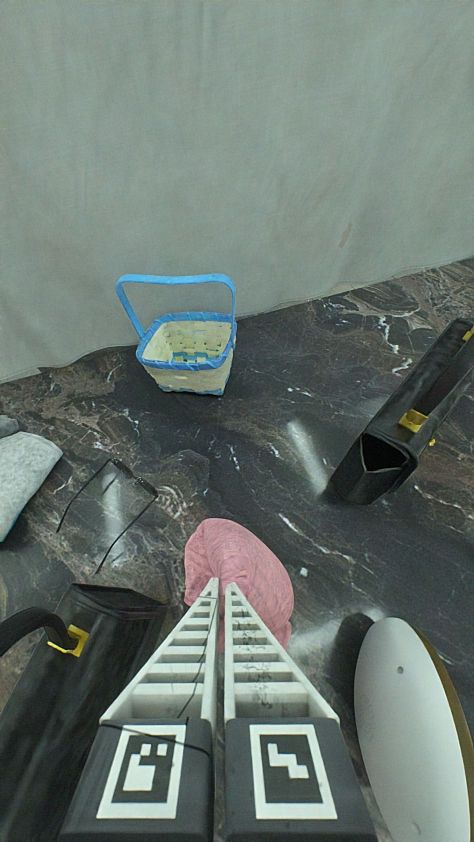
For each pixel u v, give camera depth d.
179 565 0.456
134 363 0.700
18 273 0.541
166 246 0.580
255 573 0.221
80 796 0.069
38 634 0.428
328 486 0.496
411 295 0.721
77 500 0.531
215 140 0.460
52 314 0.624
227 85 0.414
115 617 0.280
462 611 0.389
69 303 0.622
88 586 0.329
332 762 0.074
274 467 0.524
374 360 0.627
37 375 0.714
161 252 0.585
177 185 0.503
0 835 0.212
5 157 0.420
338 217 0.606
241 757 0.075
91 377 0.691
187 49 0.381
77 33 0.352
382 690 0.278
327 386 0.605
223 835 0.312
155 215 0.531
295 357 0.656
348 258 0.713
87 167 0.449
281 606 0.301
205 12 0.360
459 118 0.521
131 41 0.369
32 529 0.512
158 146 0.457
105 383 0.676
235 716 0.088
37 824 0.226
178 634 0.118
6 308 0.577
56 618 0.222
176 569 0.454
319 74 0.430
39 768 0.230
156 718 0.085
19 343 0.663
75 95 0.389
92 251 0.540
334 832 0.062
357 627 0.392
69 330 0.669
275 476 0.515
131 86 0.399
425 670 0.259
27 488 0.513
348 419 0.559
